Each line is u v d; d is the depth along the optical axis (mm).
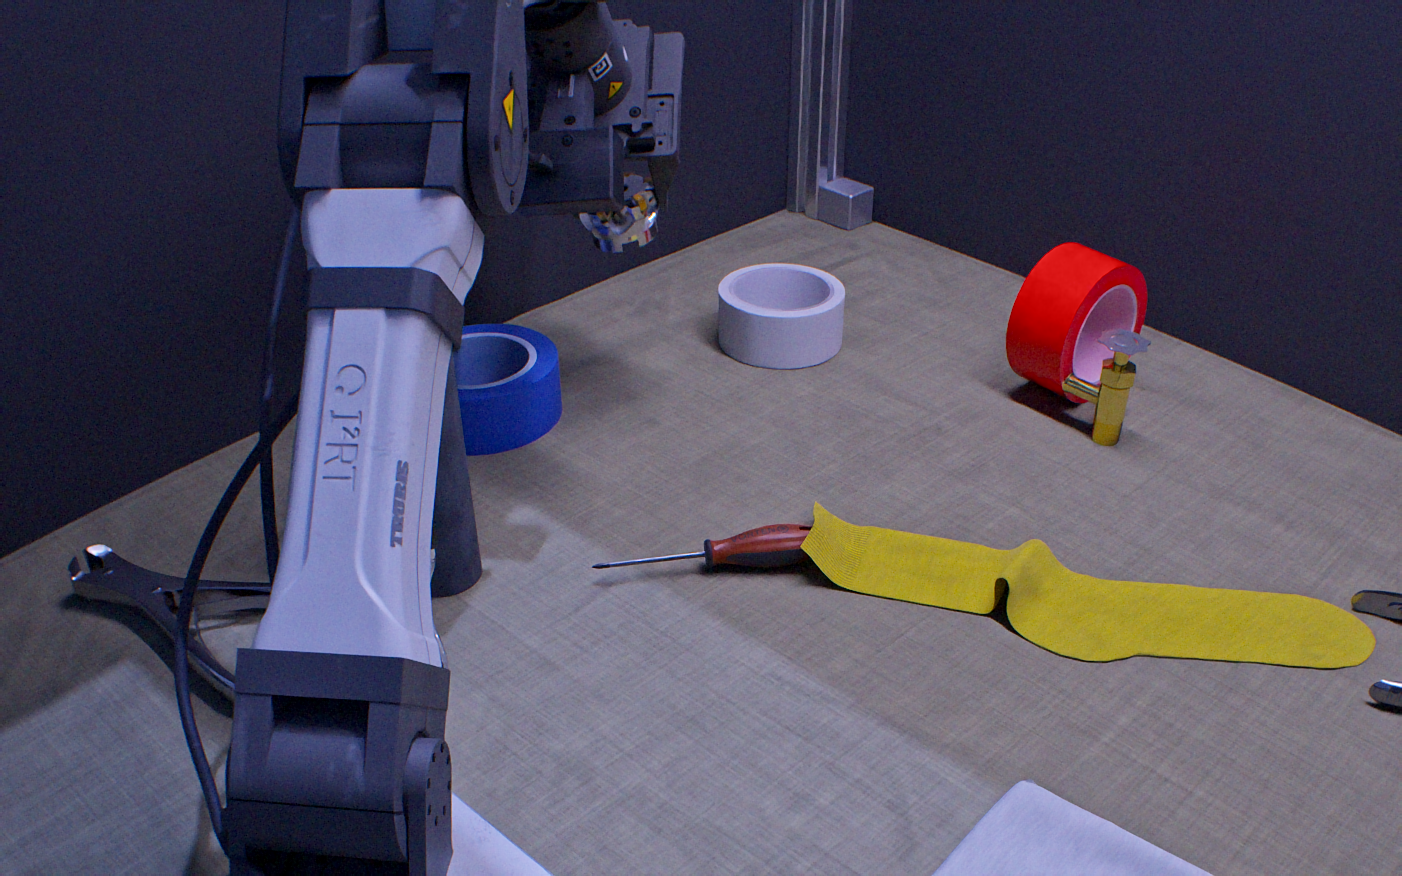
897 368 1026
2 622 775
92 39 695
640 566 827
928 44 1095
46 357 780
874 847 665
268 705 479
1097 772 708
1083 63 1007
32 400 787
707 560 813
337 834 485
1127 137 1018
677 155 837
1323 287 972
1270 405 1012
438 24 474
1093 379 991
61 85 696
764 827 672
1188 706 749
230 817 496
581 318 1076
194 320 852
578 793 685
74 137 720
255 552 831
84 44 692
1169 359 1060
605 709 732
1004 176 1119
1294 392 1031
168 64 741
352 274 484
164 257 810
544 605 797
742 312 994
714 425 954
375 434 485
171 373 859
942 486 904
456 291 519
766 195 1230
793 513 874
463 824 646
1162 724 737
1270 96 917
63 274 761
